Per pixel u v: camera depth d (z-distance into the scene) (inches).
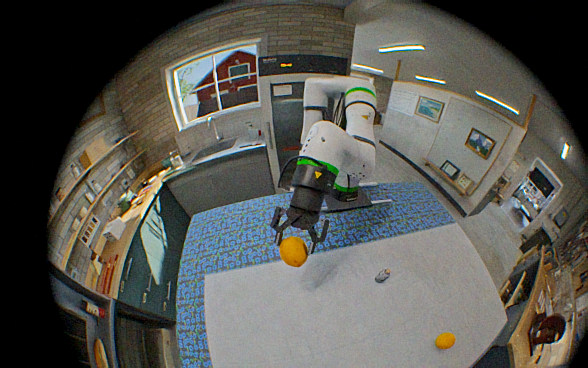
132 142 22.66
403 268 25.20
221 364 14.51
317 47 23.38
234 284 22.02
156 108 19.44
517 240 77.96
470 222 80.63
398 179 98.46
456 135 61.65
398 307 21.30
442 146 76.95
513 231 84.70
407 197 36.97
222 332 17.46
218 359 14.87
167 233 40.27
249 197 60.88
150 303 24.54
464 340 16.93
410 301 21.82
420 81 104.06
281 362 16.17
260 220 29.72
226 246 25.89
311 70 24.04
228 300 20.44
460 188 73.06
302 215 14.53
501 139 33.42
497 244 71.54
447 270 25.15
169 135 34.54
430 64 39.94
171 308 33.22
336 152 12.14
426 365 15.47
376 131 179.88
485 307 20.05
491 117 30.81
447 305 21.12
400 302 21.76
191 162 38.93
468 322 18.81
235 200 59.42
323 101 17.80
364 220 31.01
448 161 77.15
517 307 21.59
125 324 18.55
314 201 13.46
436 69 44.35
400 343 18.03
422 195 38.45
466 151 60.89
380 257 26.27
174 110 26.38
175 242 44.80
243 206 31.93
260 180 55.75
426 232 30.35
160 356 22.30
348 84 14.54
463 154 64.13
